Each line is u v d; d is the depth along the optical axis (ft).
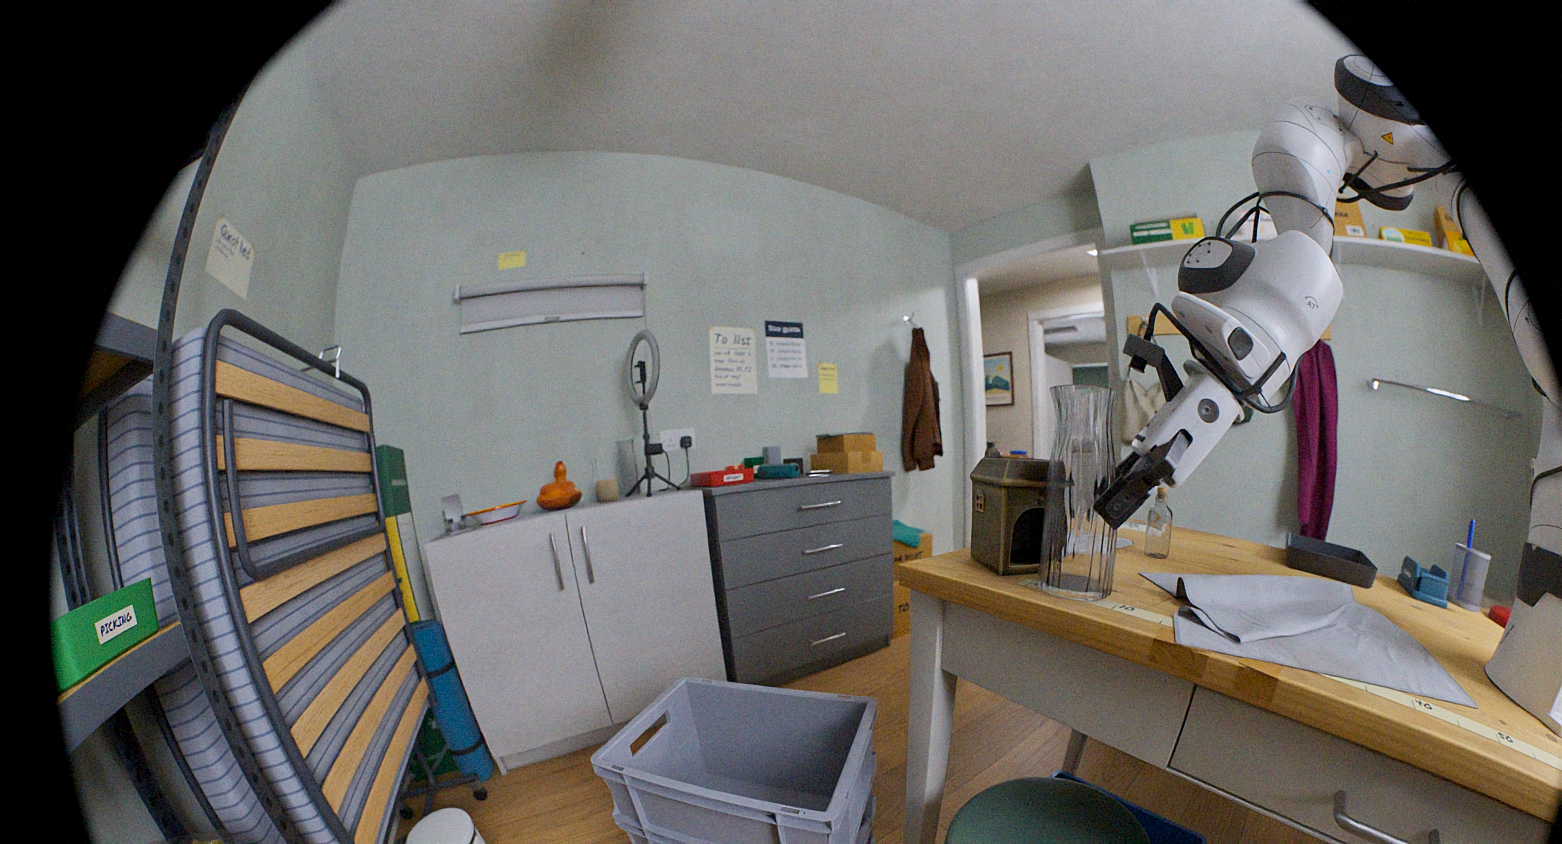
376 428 3.267
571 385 4.535
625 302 4.525
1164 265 3.693
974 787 3.741
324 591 1.614
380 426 3.292
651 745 2.460
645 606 4.469
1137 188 3.425
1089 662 1.232
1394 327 1.455
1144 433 1.066
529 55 1.526
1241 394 0.780
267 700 0.890
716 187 4.612
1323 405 2.552
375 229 2.356
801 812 1.689
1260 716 0.774
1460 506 1.282
